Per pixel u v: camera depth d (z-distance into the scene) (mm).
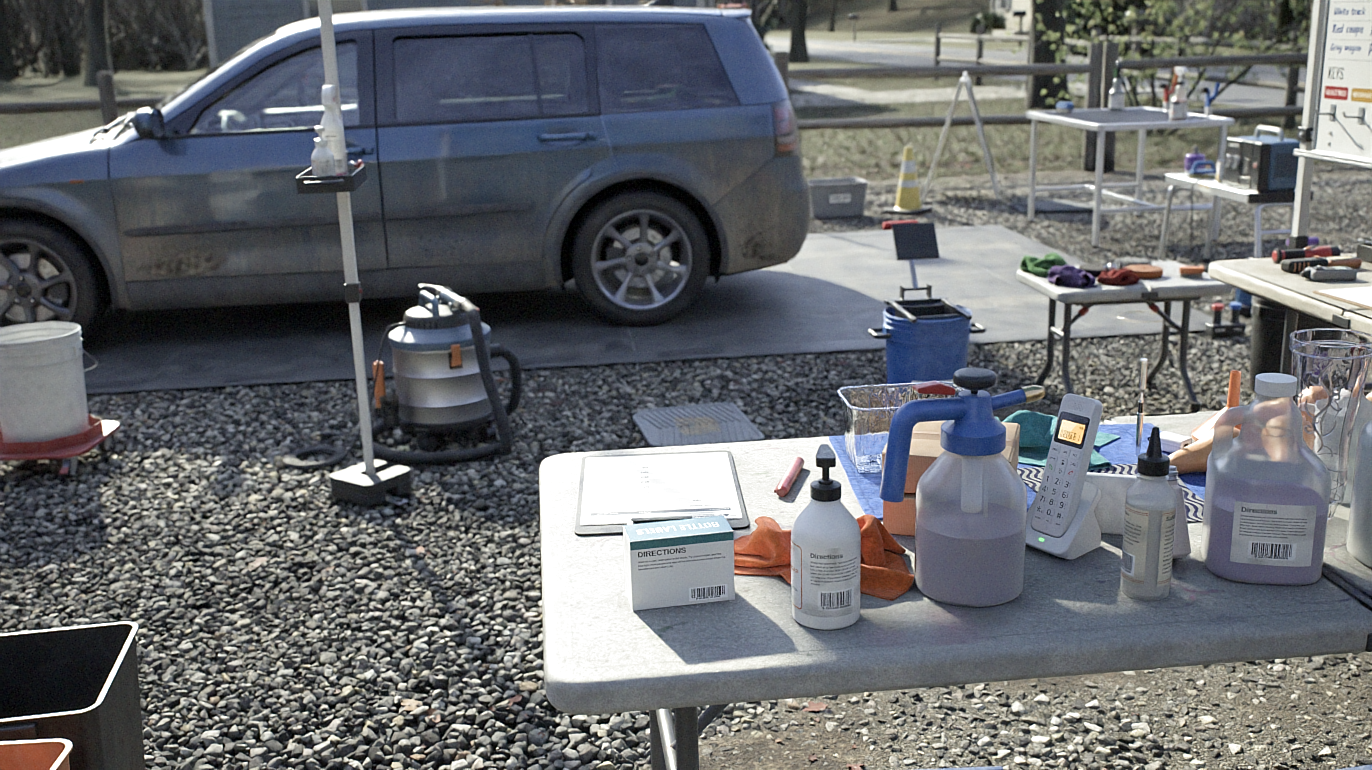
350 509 3979
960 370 1472
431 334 4386
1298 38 13900
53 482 4285
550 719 2731
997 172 11735
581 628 1460
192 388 5393
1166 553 1465
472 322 4293
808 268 7445
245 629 3193
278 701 2858
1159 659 1401
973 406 1457
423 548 3657
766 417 4744
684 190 6005
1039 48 17884
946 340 4514
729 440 4460
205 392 5334
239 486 4208
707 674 1356
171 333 6350
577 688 1344
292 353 5878
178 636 3174
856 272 7288
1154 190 10102
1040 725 2655
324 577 3507
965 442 1453
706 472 1934
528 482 4163
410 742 2666
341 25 5921
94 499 4128
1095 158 11385
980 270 7217
